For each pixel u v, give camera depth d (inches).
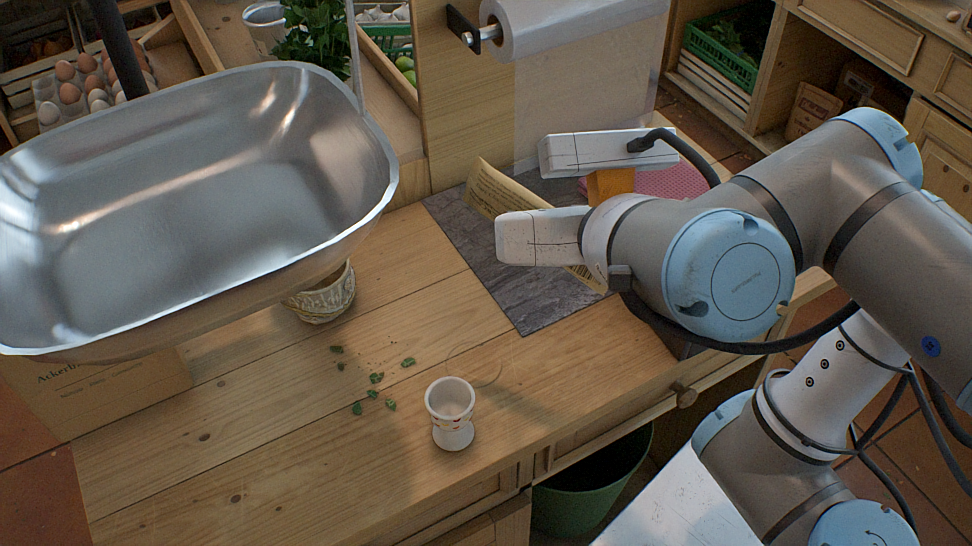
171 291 23.17
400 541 34.17
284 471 30.56
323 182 25.95
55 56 99.23
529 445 31.34
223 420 32.24
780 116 93.10
